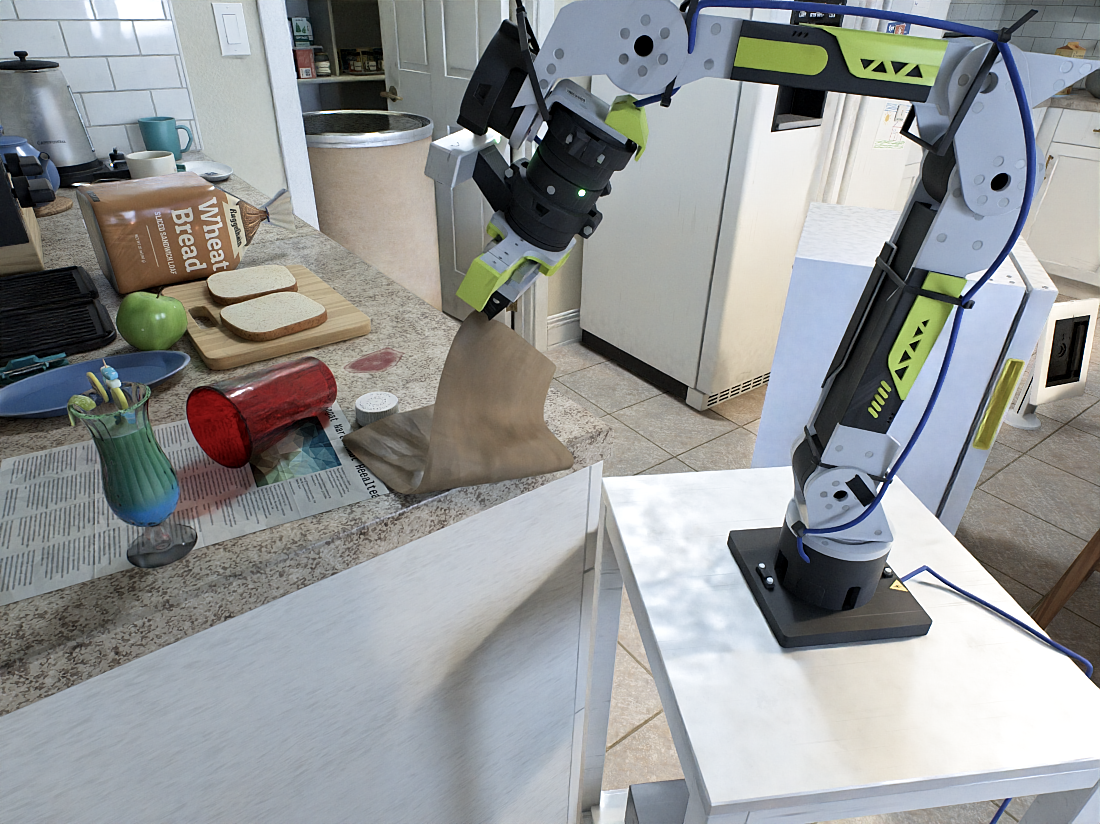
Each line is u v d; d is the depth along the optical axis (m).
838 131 2.119
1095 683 1.537
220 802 0.602
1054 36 3.752
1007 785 0.535
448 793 0.816
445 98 2.707
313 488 0.603
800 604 0.637
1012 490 2.146
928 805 0.536
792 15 1.857
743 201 2.078
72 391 0.730
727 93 2.005
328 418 0.703
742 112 1.983
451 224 2.966
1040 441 2.393
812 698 0.569
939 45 0.410
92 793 0.520
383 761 0.715
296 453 0.648
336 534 0.555
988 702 0.568
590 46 0.430
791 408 1.521
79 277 1.004
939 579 0.680
